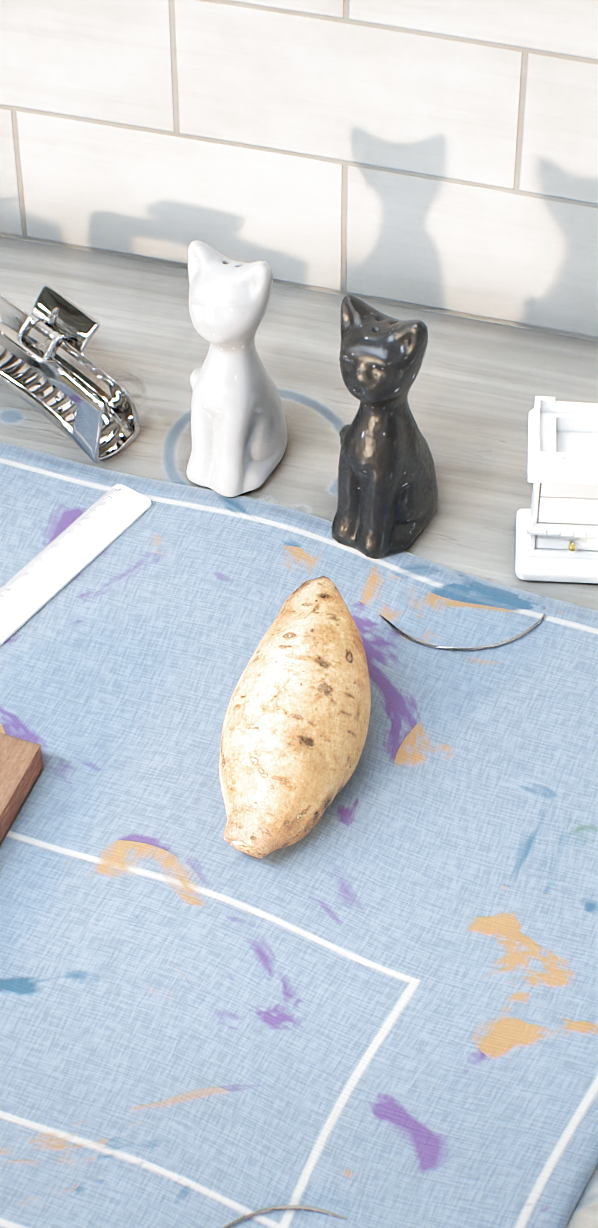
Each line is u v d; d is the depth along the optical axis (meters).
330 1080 1.027
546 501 1.158
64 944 1.067
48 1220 0.988
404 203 1.252
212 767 1.122
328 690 1.086
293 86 1.220
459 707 1.141
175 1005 1.048
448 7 1.168
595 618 1.171
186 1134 1.012
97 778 1.118
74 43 1.234
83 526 1.204
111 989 1.053
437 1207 0.991
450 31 1.177
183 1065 1.031
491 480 1.225
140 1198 0.994
